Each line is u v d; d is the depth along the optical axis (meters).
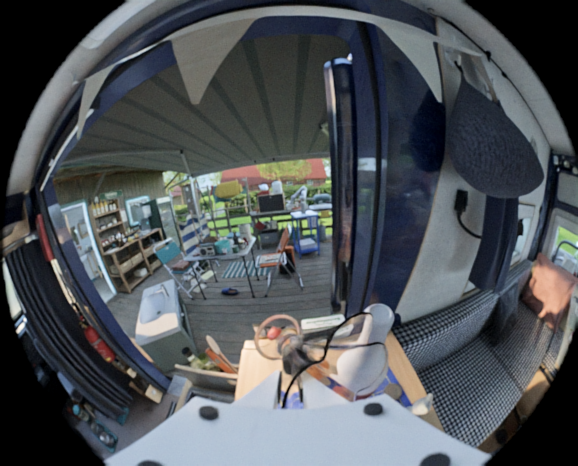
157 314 1.293
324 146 2.170
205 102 0.732
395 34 0.084
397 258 0.346
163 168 1.775
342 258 0.544
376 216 0.309
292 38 0.355
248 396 0.058
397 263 0.353
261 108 0.977
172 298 1.412
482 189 0.161
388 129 0.224
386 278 0.371
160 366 0.952
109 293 2.083
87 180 1.426
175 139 1.094
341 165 0.420
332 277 0.627
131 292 2.202
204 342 1.422
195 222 3.399
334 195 0.492
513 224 0.175
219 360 0.417
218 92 0.672
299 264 2.968
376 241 0.326
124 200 2.555
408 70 0.152
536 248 0.373
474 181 0.166
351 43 0.185
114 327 0.587
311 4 0.088
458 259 0.361
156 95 0.475
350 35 0.165
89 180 1.478
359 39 0.155
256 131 1.402
